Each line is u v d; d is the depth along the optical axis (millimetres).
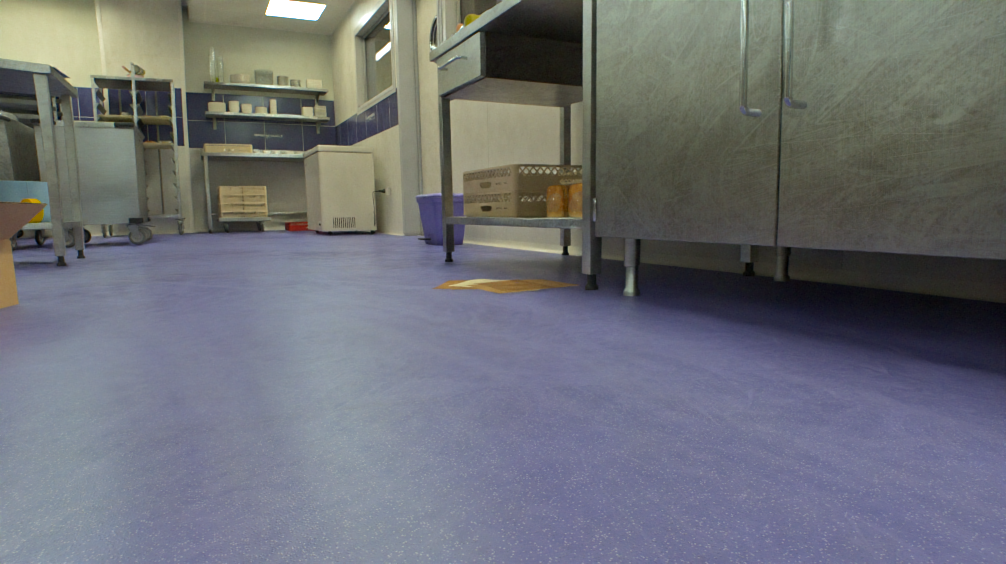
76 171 3135
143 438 609
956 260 1463
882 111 894
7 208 1384
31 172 4406
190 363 916
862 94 920
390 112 5620
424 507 464
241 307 1453
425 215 3994
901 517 433
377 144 6102
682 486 493
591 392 743
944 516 433
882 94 892
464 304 1446
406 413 677
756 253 1937
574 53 2319
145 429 634
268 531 430
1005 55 755
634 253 1532
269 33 7387
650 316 1254
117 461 551
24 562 398
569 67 2315
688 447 572
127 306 1489
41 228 2686
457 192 4298
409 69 5316
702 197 1230
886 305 1347
